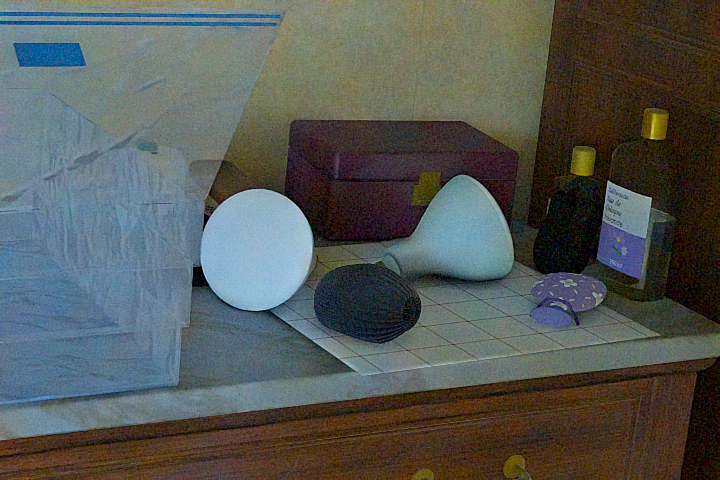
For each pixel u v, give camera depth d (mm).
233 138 1680
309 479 1270
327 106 1721
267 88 1681
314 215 1591
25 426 1120
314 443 1259
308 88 1704
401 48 1743
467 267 1443
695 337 1397
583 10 1743
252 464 1240
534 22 1814
